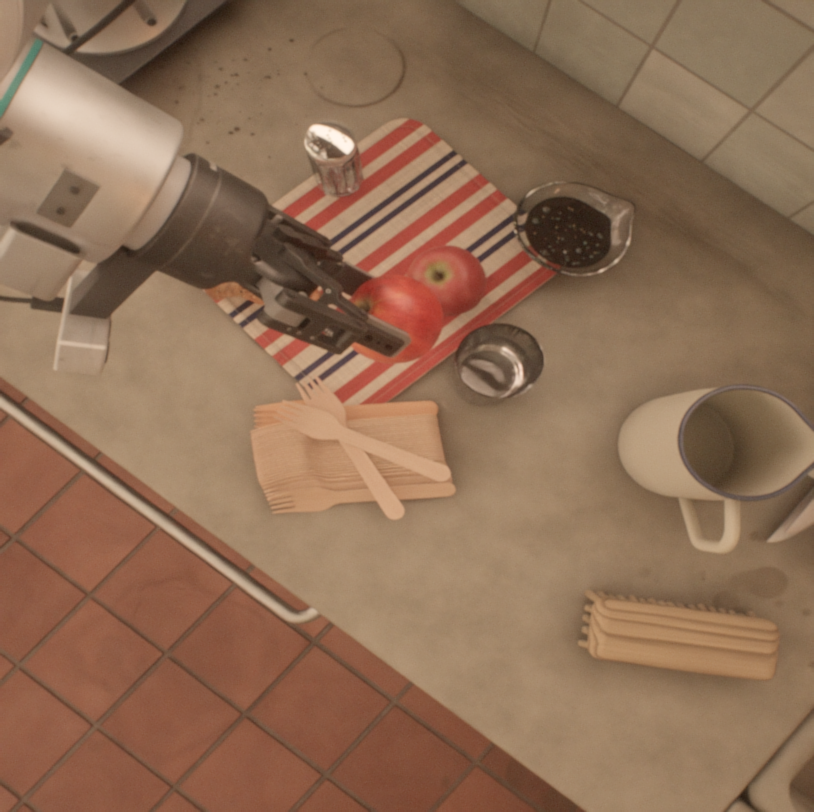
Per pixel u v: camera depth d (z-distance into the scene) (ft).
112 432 2.100
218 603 4.589
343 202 2.175
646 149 2.218
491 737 1.993
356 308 1.402
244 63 2.253
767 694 2.008
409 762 4.456
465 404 2.113
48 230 1.121
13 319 2.144
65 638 4.549
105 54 2.158
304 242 1.455
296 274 1.344
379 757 4.460
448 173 2.188
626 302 2.155
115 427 2.102
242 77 2.247
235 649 4.543
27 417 2.427
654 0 1.766
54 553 4.619
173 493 2.078
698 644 1.873
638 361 2.131
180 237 1.201
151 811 4.425
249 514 2.070
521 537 2.063
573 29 2.045
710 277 2.165
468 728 4.484
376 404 2.082
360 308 1.416
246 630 4.558
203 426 2.103
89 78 1.078
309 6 2.279
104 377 2.122
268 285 1.289
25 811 4.414
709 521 2.070
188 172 1.213
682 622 1.880
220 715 4.491
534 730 1.994
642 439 1.878
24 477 4.683
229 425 2.104
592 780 1.977
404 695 4.508
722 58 1.793
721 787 1.975
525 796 4.441
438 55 2.258
